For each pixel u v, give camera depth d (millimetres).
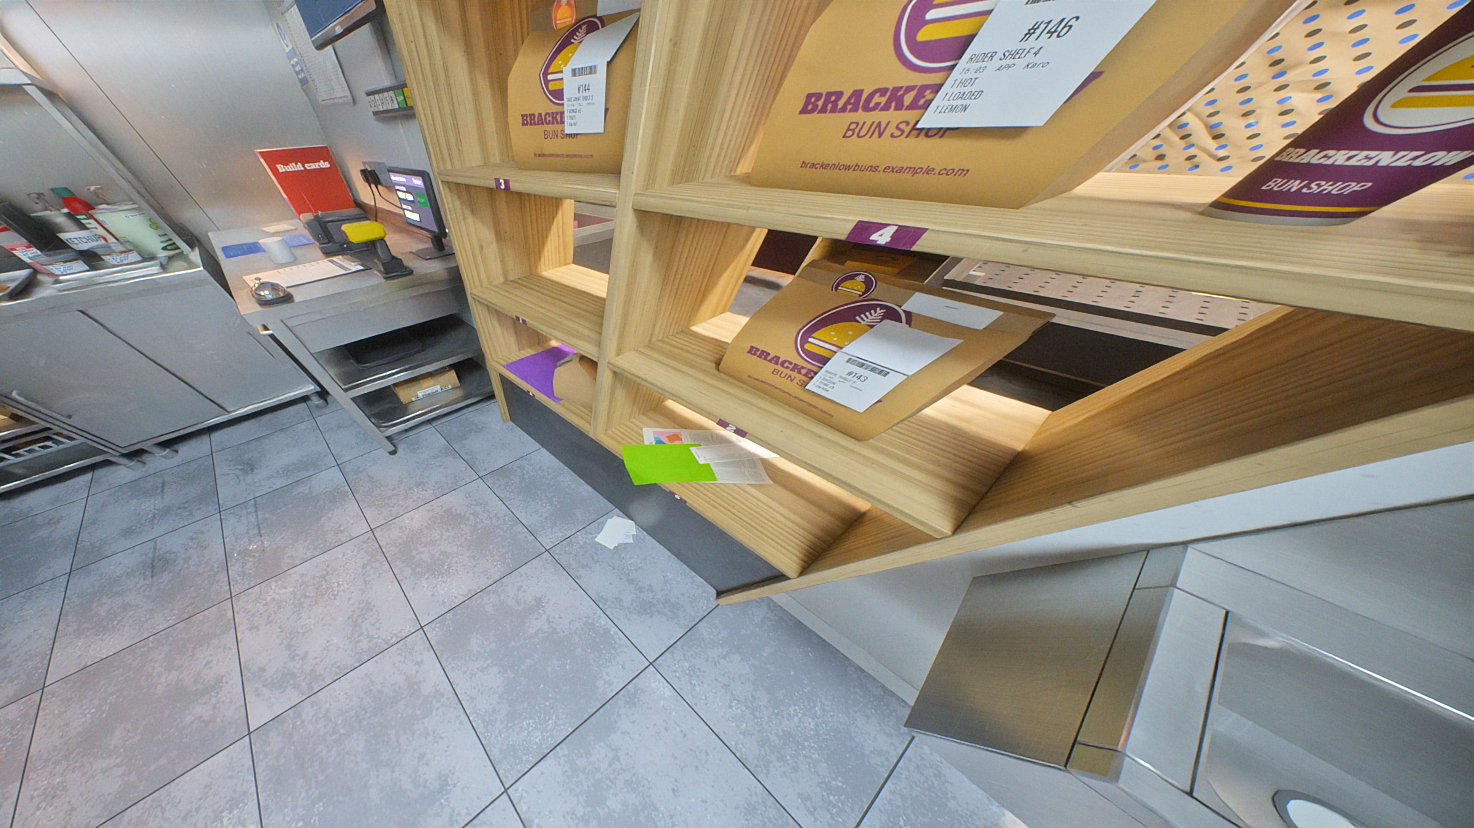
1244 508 312
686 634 957
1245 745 318
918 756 759
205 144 1377
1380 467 257
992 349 374
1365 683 269
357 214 1125
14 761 826
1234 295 197
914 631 686
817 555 687
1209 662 277
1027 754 278
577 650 941
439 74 658
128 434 1399
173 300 1192
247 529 1280
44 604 1107
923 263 2056
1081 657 317
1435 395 179
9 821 753
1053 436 452
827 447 501
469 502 1323
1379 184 205
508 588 1074
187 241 1441
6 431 1198
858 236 302
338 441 1617
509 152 820
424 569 1132
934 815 696
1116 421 377
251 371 1498
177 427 1481
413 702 873
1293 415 228
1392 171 201
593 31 494
